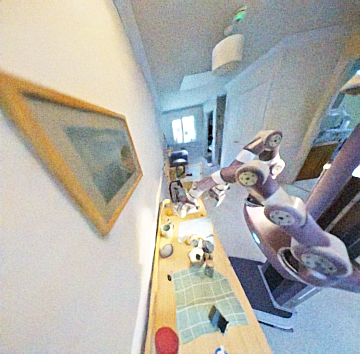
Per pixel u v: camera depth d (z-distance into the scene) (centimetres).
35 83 15.5
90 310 20.5
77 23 28.6
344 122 280.4
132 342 31.8
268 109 167.9
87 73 29.6
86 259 21.2
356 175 35.7
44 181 16.3
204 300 45.7
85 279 20.4
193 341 37.4
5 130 13.2
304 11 96.9
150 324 39.3
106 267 26.1
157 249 64.4
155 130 168.2
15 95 13.2
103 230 24.7
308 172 226.1
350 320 76.7
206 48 121.6
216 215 183.8
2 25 14.3
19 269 12.6
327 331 74.3
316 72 146.3
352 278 33.1
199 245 57.3
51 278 15.4
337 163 34.6
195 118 472.6
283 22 104.8
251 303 76.0
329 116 356.1
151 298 45.5
